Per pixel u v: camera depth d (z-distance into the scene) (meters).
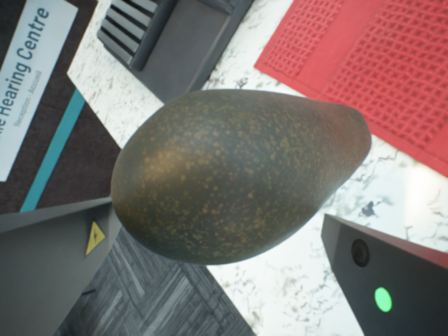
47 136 1.372
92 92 0.563
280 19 0.314
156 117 0.080
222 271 0.309
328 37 0.273
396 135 0.225
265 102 0.084
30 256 0.061
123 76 0.500
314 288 0.248
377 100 0.238
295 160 0.079
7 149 1.290
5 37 1.062
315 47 0.280
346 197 0.244
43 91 1.247
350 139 0.109
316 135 0.088
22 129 1.279
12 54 1.099
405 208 0.217
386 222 0.223
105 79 0.538
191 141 0.072
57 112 1.335
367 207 0.233
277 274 0.271
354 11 0.262
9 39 1.072
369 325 0.077
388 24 0.242
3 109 1.188
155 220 0.075
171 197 0.072
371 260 0.078
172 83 0.378
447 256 0.065
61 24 1.139
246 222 0.075
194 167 0.071
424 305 0.061
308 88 0.278
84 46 0.619
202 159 0.071
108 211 0.091
